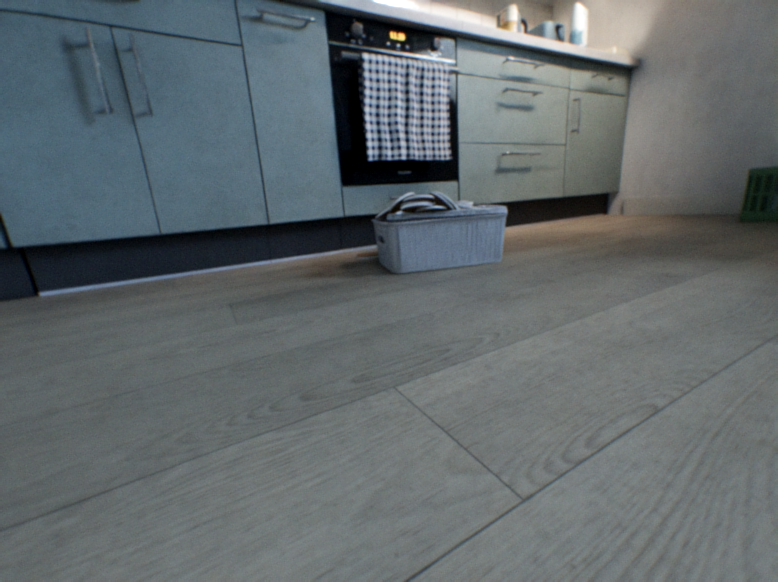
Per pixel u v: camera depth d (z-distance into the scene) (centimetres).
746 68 170.0
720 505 22.2
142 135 102.2
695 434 28.3
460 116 155.5
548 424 30.6
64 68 92.2
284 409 35.8
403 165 146.4
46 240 96.5
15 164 91.1
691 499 22.7
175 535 22.7
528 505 22.8
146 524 23.7
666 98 198.1
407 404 35.1
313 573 19.7
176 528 23.2
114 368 48.9
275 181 122.5
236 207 117.9
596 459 26.3
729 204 181.9
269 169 120.8
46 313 82.2
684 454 26.3
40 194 94.3
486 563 19.5
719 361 39.1
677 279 71.9
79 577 20.7
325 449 29.5
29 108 90.5
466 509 22.9
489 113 163.2
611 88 203.5
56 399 41.6
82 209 98.8
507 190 177.9
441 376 40.2
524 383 37.4
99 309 82.3
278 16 113.6
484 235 98.6
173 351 53.4
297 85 120.1
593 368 39.4
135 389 42.4
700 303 57.3
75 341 61.3
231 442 31.3
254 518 23.4
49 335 65.7
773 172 139.3
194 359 49.9
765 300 56.7
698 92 186.2
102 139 98.2
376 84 127.2
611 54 192.0
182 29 102.3
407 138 137.2
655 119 204.1
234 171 115.6
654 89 202.2
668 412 31.1
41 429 35.8
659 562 19.1
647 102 206.1
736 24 170.4
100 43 94.6
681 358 40.2
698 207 192.8
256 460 28.8
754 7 164.2
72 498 26.5
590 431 29.3
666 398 33.1
